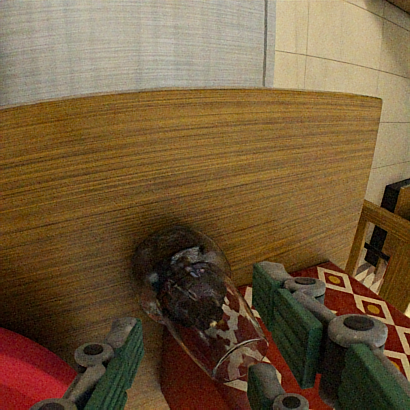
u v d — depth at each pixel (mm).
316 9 1049
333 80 1255
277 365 210
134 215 214
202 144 217
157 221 226
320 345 72
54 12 650
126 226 214
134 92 180
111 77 815
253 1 911
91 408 65
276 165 262
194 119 206
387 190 1884
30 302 198
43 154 165
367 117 302
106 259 217
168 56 870
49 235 187
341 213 349
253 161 247
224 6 874
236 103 217
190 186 228
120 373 89
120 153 190
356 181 338
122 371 94
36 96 729
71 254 201
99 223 203
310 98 250
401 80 1532
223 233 264
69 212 188
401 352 225
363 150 321
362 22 1196
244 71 1020
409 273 565
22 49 653
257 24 959
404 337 244
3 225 167
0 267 176
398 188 1848
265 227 288
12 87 683
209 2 846
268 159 254
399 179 1978
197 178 228
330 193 320
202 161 224
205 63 939
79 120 168
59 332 221
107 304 234
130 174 200
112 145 185
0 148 149
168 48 858
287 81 1135
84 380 79
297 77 1150
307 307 77
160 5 783
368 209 633
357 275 2246
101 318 237
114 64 802
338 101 269
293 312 77
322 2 1046
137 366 114
